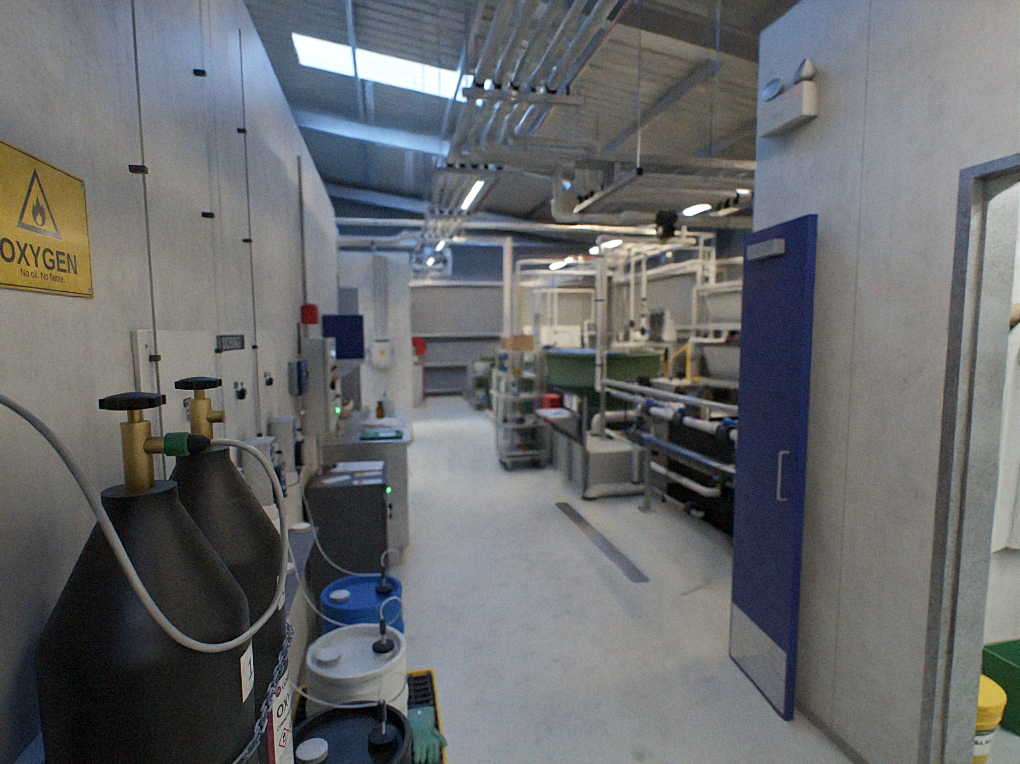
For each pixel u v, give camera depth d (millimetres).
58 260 792
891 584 1966
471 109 3087
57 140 802
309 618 3039
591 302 15050
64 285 805
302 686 2406
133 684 611
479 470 6705
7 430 680
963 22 1665
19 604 692
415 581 3732
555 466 6671
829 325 2210
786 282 2300
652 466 5467
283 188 2627
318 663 1759
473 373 12005
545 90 2879
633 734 2302
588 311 15056
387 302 8157
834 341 2188
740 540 2706
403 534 3996
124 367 989
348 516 2932
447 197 5135
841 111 2120
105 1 955
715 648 2920
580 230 7919
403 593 3561
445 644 2977
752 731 2313
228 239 1675
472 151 3593
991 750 2193
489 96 2773
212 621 675
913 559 1880
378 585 2243
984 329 1726
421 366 12649
